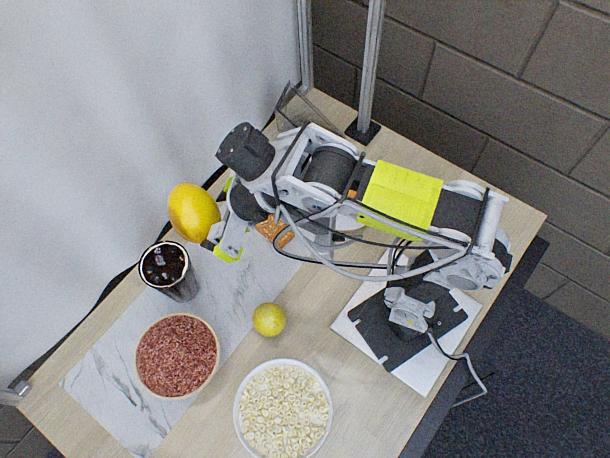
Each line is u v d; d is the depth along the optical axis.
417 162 1.041
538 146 1.160
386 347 0.857
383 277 0.512
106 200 0.798
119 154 0.780
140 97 0.741
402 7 1.103
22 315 0.792
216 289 0.941
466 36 1.053
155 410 0.851
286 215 0.561
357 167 0.536
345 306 0.901
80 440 0.839
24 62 0.563
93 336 0.916
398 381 0.852
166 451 0.824
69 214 0.755
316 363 0.873
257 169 0.567
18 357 0.858
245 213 0.627
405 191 0.529
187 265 0.830
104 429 0.845
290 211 0.662
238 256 0.645
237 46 0.863
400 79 1.284
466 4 0.996
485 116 1.193
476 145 1.292
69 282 0.845
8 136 0.592
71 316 0.899
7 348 0.818
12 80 0.559
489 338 0.878
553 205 1.281
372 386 0.851
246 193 0.628
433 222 0.517
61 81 0.619
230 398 0.855
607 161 1.070
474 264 0.525
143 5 0.660
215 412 0.846
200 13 0.742
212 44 0.802
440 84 1.207
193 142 0.931
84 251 0.845
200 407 0.851
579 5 0.860
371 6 0.779
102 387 0.873
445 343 0.863
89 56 0.629
